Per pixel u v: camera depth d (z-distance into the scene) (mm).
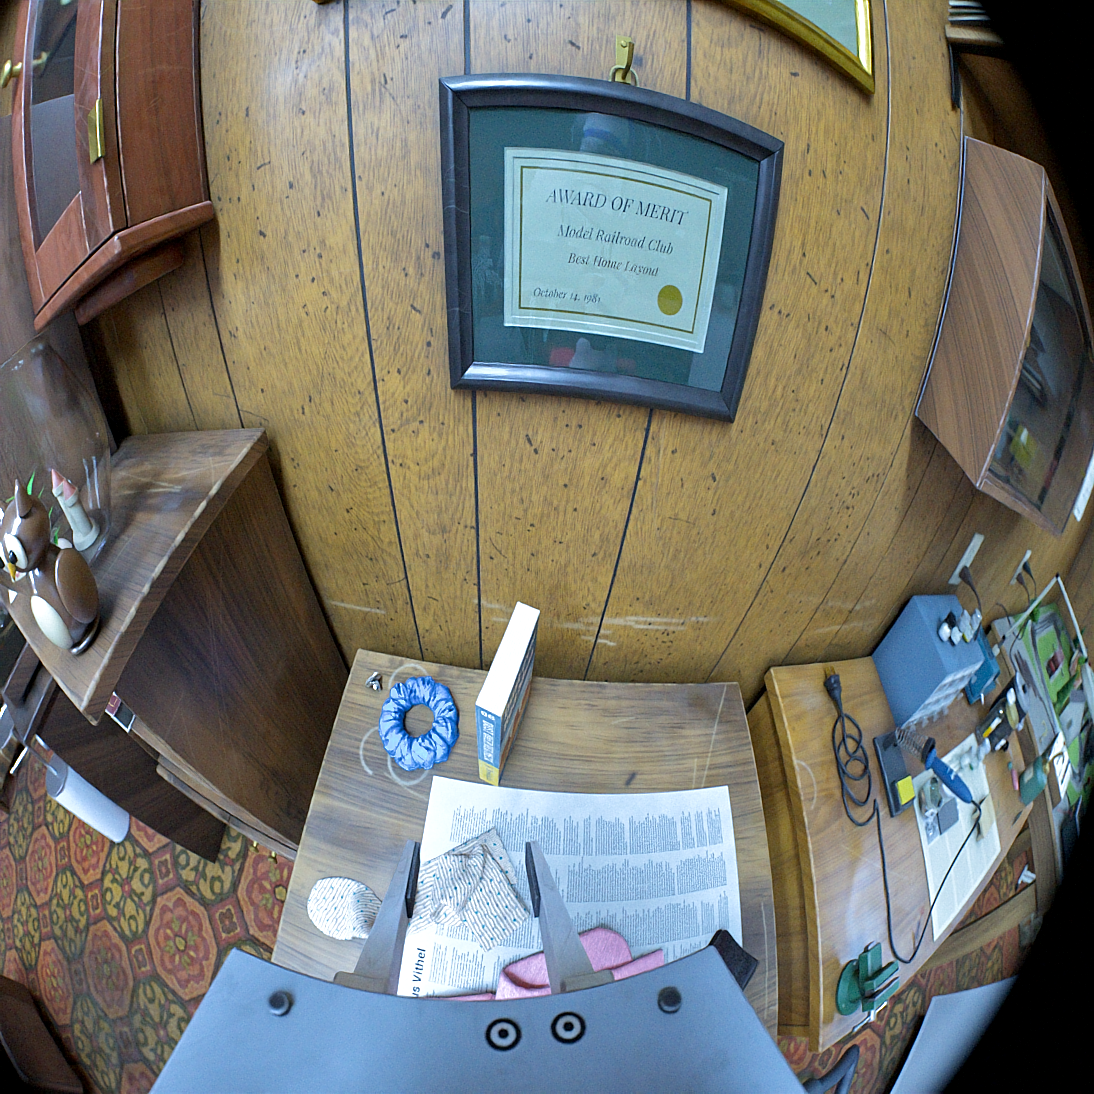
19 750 682
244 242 273
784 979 227
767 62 131
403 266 284
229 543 337
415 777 430
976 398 126
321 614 548
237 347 337
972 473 141
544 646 537
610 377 302
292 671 464
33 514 118
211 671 305
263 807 370
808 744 386
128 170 139
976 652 236
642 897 317
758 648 490
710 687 490
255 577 384
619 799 401
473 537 439
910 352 205
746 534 379
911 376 217
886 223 154
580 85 176
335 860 350
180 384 369
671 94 175
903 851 208
